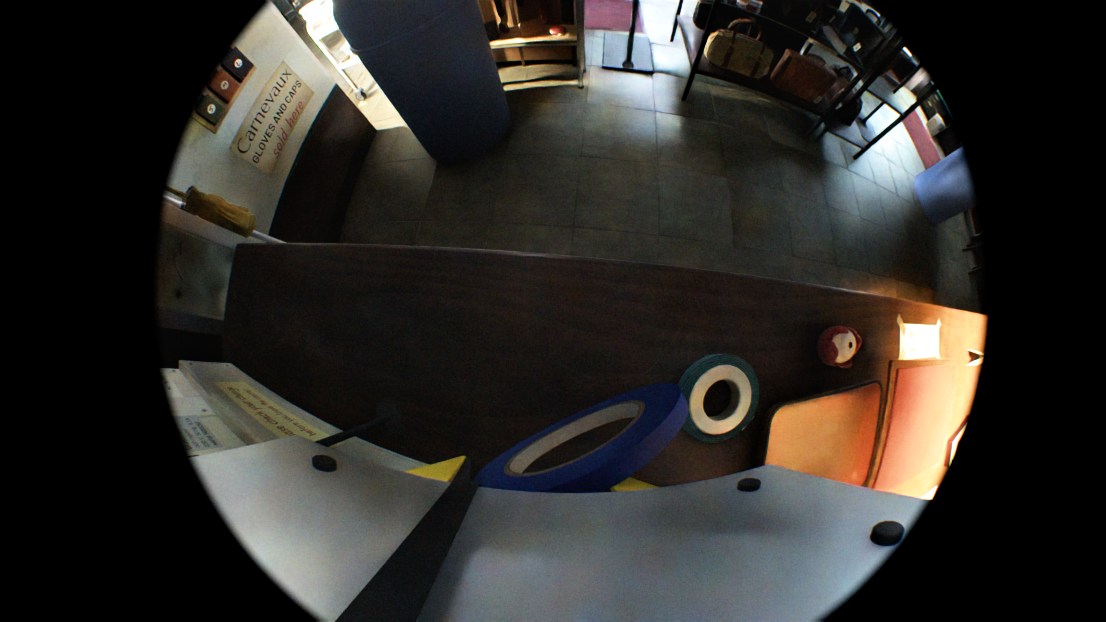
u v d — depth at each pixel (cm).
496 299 23.4
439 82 80.6
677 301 22.8
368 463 5.2
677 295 22.9
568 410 21.7
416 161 131.4
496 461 16.7
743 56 95.2
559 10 100.1
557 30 101.3
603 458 10.4
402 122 137.7
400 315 23.5
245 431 11.7
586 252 119.1
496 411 21.9
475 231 122.7
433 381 22.4
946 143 117.6
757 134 127.8
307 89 75.8
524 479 11.6
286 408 19.5
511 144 129.9
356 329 23.4
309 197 99.3
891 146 127.5
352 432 16.3
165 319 16.0
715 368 20.1
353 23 45.0
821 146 126.4
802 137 127.5
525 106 134.0
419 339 23.1
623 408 17.8
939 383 17.3
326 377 22.7
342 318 23.7
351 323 23.5
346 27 46.0
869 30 54.6
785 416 20.1
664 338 22.3
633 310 22.8
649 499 5.5
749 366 20.0
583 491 9.4
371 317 23.6
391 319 23.4
